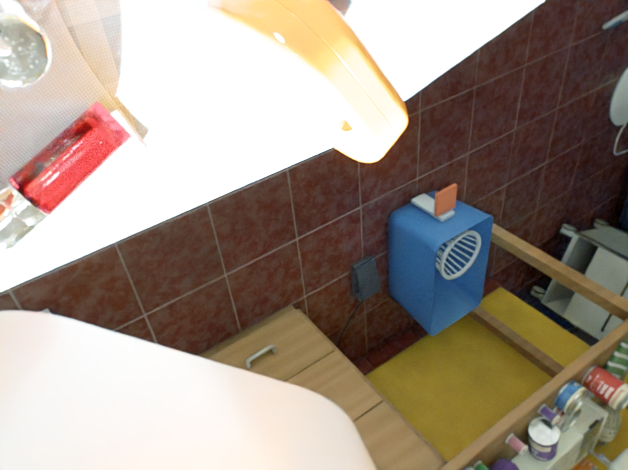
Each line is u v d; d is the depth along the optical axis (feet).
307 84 0.800
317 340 5.378
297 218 5.411
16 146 0.881
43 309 4.292
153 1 0.896
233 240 5.072
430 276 5.919
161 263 4.729
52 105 0.882
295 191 5.220
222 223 4.901
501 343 7.378
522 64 6.291
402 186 6.121
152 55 0.937
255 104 1.102
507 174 7.258
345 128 0.894
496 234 6.387
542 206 8.282
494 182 7.170
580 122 7.702
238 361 5.269
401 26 1.222
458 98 5.934
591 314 8.614
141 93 0.958
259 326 5.796
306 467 0.172
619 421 5.616
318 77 0.792
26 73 0.586
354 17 1.138
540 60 6.454
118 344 0.254
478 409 6.632
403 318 7.518
